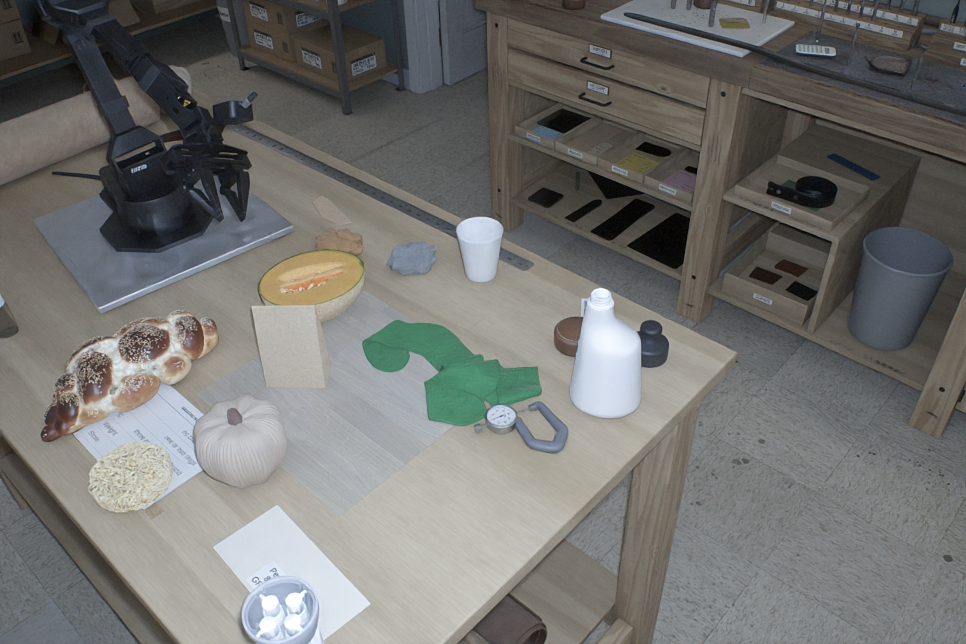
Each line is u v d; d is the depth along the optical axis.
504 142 2.952
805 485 2.205
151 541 1.043
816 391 2.476
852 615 1.906
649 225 2.932
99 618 1.956
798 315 2.477
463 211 3.309
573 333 1.282
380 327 1.356
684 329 1.331
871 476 2.220
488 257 1.403
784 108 2.716
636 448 1.140
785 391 2.480
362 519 1.061
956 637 1.852
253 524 1.059
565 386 1.239
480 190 3.431
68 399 1.172
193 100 1.305
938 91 1.991
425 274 1.466
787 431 2.356
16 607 1.983
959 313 2.089
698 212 2.511
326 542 1.035
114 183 1.612
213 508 1.081
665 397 1.215
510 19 2.652
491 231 1.442
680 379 1.243
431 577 0.993
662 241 2.849
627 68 2.434
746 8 2.438
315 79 4.065
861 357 2.373
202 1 4.717
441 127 3.884
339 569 1.005
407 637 0.933
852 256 2.428
